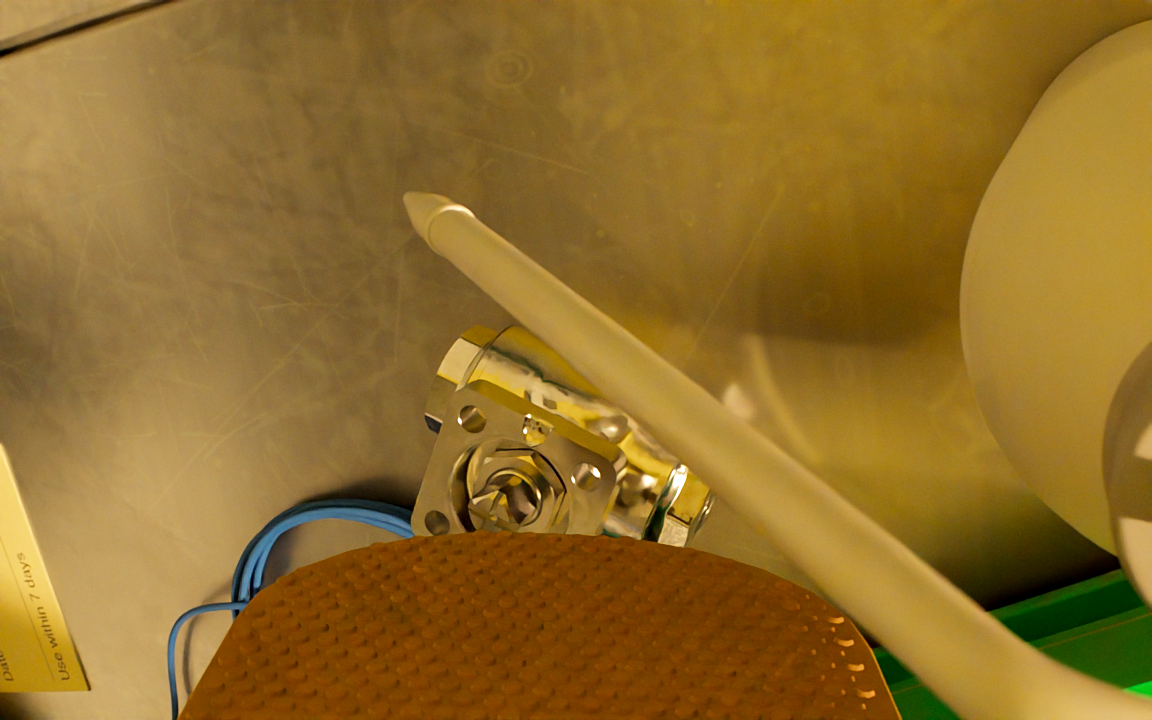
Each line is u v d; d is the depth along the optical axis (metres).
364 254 0.327
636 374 0.119
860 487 0.297
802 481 0.099
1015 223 0.160
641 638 0.199
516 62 0.290
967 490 0.286
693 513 0.285
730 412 0.111
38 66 0.346
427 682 0.185
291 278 0.339
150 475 0.388
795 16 0.260
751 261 0.286
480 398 0.266
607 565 0.226
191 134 0.334
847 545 0.092
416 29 0.297
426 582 0.219
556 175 0.298
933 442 0.285
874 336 0.281
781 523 0.098
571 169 0.295
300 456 0.361
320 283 0.336
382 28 0.300
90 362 0.380
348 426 0.350
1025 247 0.156
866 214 0.271
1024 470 0.172
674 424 0.112
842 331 0.284
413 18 0.296
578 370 0.130
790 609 0.211
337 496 0.361
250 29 0.315
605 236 0.299
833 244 0.277
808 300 0.284
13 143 0.360
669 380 0.116
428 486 0.280
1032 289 0.153
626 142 0.287
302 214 0.330
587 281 0.305
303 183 0.326
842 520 0.094
